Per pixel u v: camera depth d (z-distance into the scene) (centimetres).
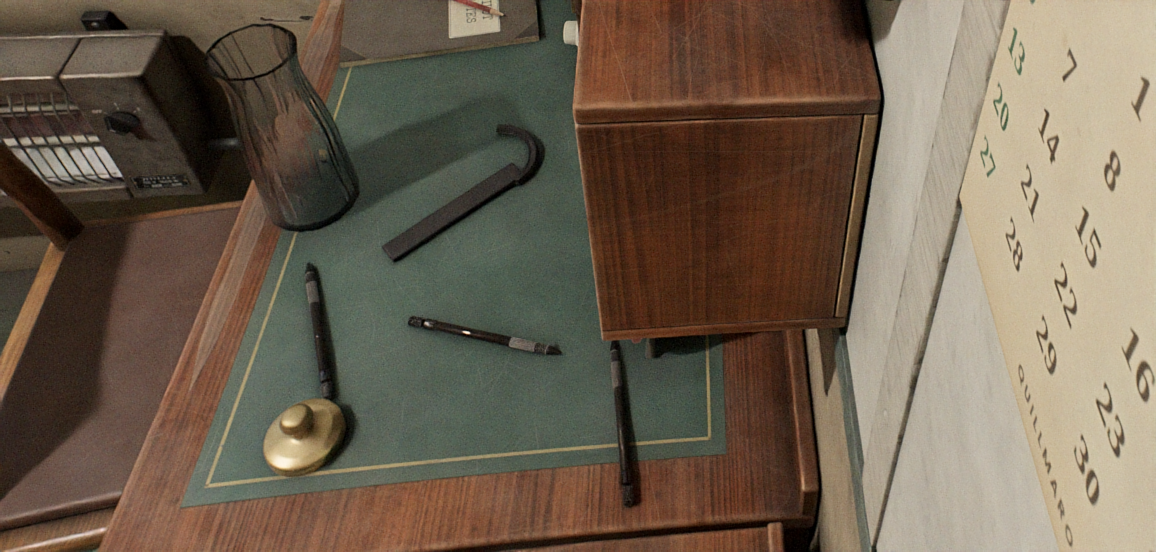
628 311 60.4
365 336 91.4
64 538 109.0
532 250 98.1
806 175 53.1
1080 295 25.1
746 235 56.3
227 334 91.5
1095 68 23.7
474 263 96.9
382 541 79.8
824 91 49.7
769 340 92.3
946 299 39.0
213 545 79.6
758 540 80.4
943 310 39.5
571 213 101.3
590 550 79.6
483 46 117.2
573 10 108.6
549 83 113.8
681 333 62.5
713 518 81.4
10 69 139.6
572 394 88.0
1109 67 22.9
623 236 55.4
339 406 86.9
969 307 35.8
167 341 121.8
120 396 117.2
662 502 82.1
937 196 38.6
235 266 96.2
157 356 120.5
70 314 124.1
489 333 91.0
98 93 141.3
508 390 88.2
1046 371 27.7
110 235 131.7
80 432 114.5
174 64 147.9
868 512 56.5
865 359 57.8
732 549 79.9
